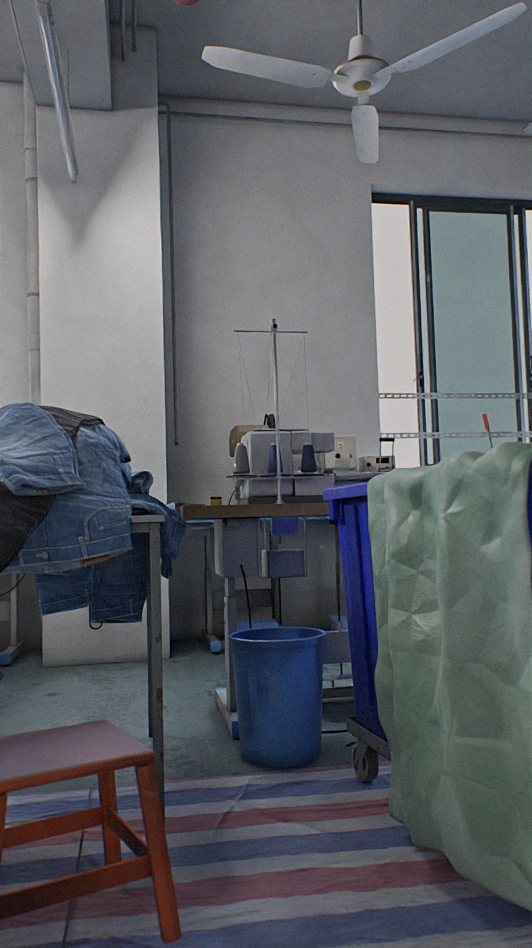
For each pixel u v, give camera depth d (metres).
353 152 5.087
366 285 5.030
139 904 1.383
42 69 3.760
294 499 2.621
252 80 4.738
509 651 1.195
